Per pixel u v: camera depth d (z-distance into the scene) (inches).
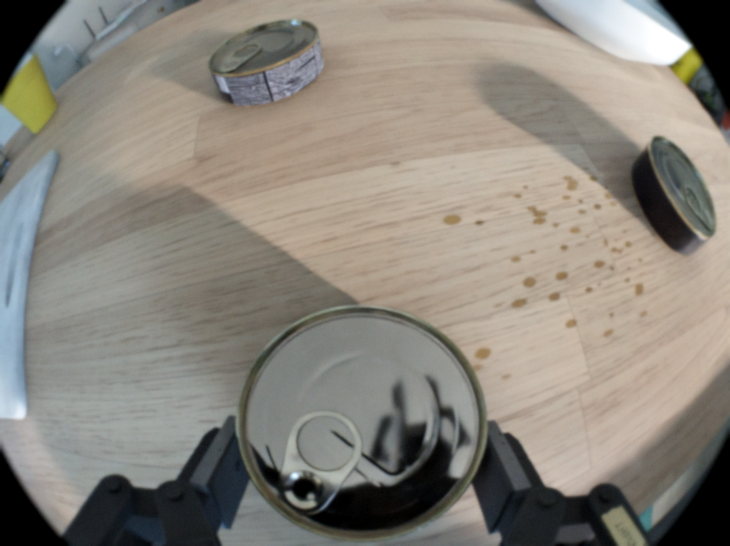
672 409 3.93
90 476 4.08
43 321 5.50
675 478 3.19
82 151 7.83
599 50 8.71
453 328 5.06
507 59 7.81
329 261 5.60
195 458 3.12
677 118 7.27
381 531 3.07
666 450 3.59
